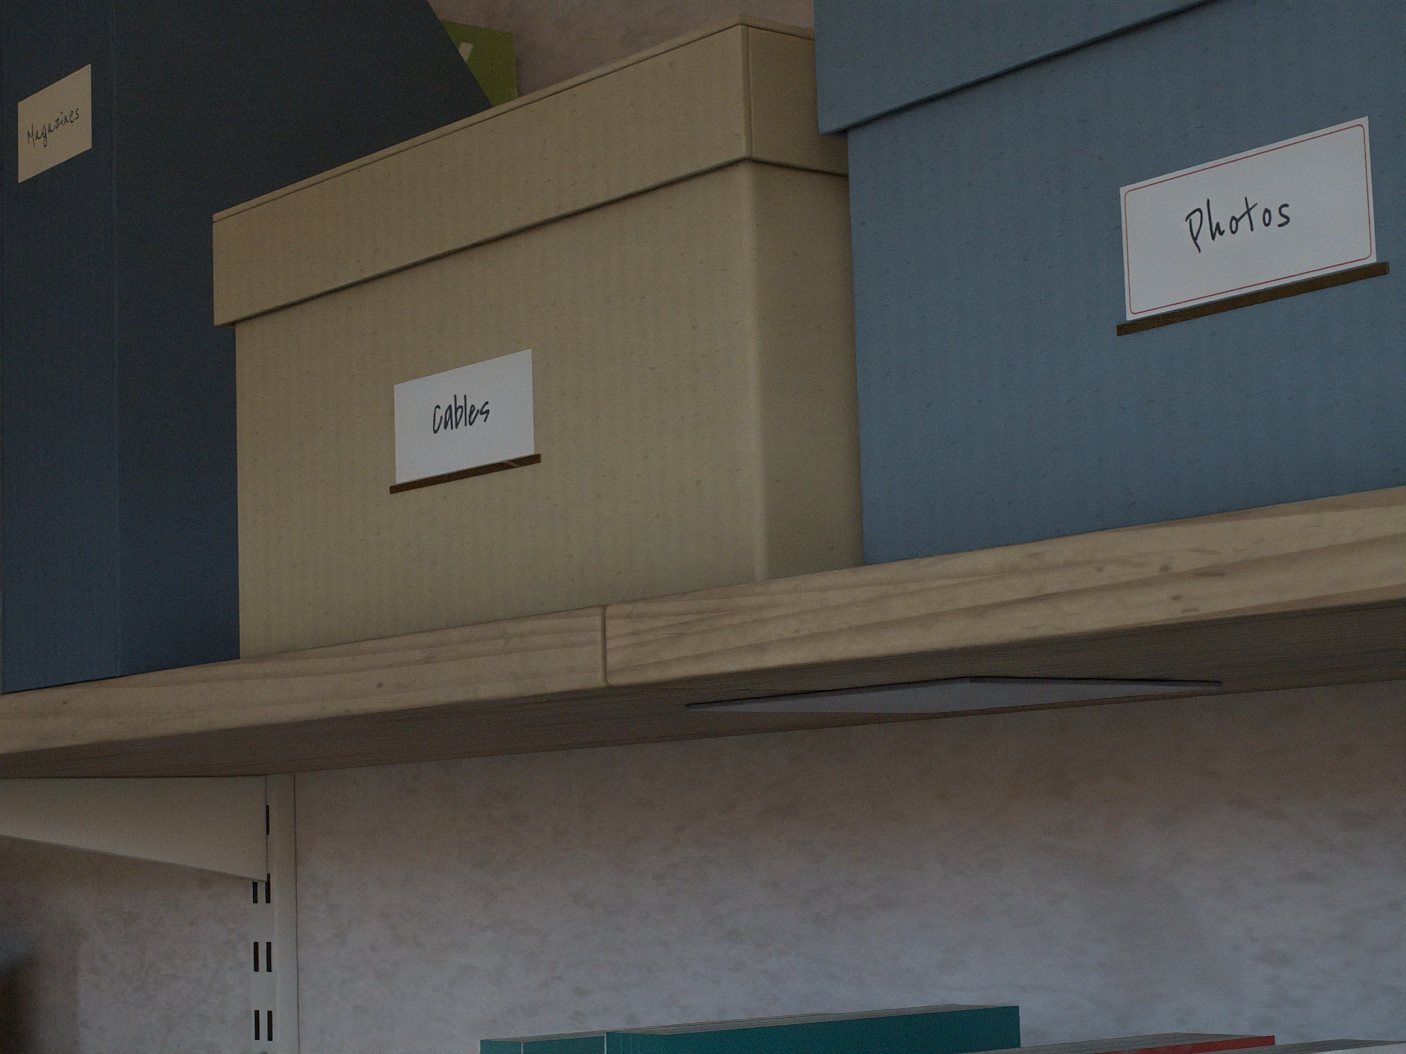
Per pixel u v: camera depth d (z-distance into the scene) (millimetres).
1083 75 637
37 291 1010
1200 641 636
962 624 631
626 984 1130
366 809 1287
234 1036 1370
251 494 913
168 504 963
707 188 742
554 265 792
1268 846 879
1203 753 901
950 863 988
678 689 754
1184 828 906
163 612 958
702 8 1120
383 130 1034
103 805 1280
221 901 1386
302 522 889
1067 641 622
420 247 837
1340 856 857
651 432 755
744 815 1077
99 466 964
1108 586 597
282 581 896
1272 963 875
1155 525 589
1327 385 576
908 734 1008
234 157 994
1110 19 624
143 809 1292
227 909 1381
